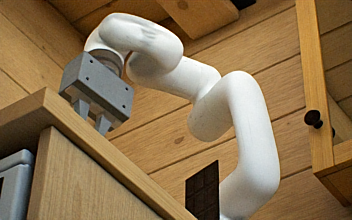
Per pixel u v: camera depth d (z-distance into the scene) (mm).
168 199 1228
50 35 2413
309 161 1901
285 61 2127
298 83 2058
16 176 1053
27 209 1039
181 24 2340
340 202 1764
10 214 1017
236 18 2321
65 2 2479
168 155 2179
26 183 1056
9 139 1112
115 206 1135
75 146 1112
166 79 1774
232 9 2307
